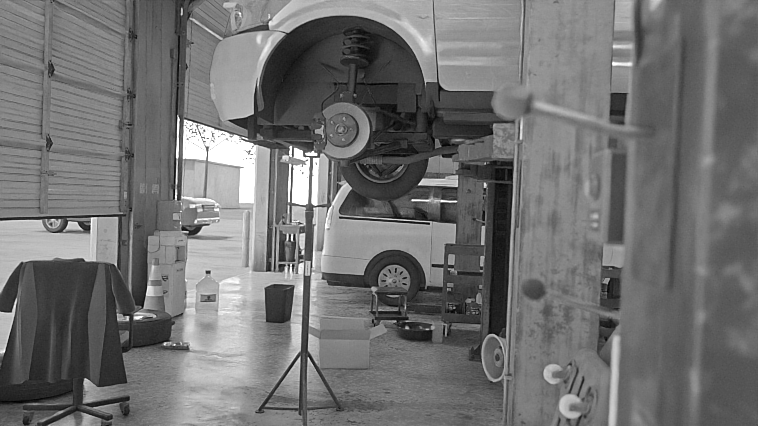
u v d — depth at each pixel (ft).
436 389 14.830
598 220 2.969
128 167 21.116
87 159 18.658
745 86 1.802
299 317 23.114
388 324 22.454
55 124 17.135
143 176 22.132
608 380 4.993
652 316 2.244
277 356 17.324
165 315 18.716
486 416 13.070
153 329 17.915
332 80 11.529
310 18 10.167
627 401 2.520
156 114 22.871
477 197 23.258
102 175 19.457
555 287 7.357
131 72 21.050
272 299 21.902
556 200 7.336
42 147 16.541
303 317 12.358
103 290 10.941
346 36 11.026
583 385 5.485
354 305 26.227
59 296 10.826
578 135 7.286
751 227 1.808
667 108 2.115
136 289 21.983
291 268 39.056
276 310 21.916
